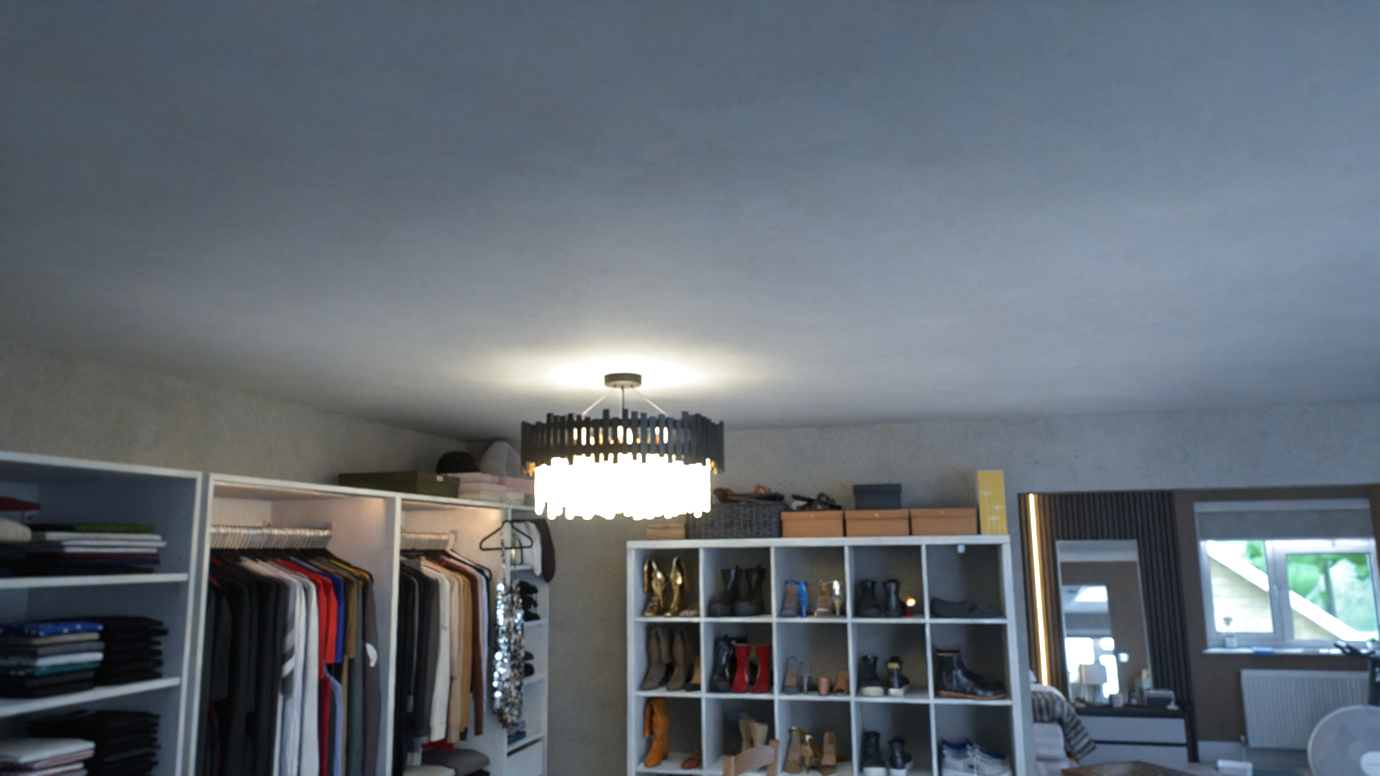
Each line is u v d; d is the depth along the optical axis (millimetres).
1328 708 7428
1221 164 1608
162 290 2277
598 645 5047
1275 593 7894
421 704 3805
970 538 4259
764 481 4957
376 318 2572
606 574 5097
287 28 1157
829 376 3518
